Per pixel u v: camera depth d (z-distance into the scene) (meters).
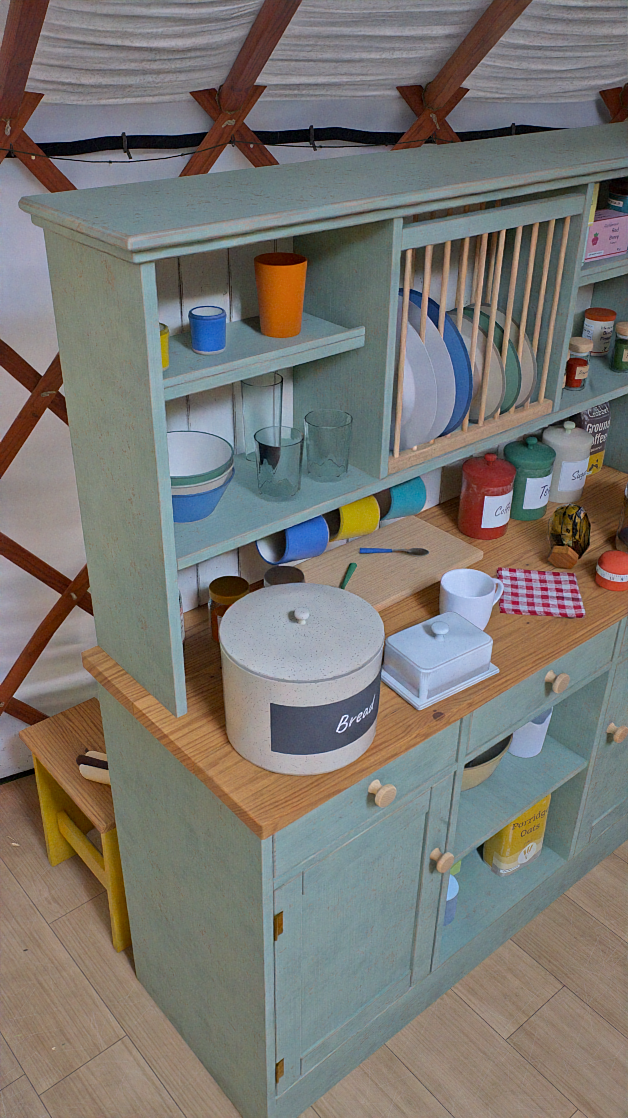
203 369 1.235
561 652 1.583
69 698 2.430
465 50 1.671
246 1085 1.682
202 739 1.366
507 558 1.804
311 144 1.925
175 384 1.216
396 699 1.448
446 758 1.542
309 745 1.272
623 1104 1.790
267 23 1.468
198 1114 1.763
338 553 1.775
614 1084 1.822
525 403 1.674
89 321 1.195
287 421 1.604
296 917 1.441
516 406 1.684
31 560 2.148
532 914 2.124
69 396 1.315
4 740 2.379
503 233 1.447
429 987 1.914
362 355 1.419
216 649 1.548
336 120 1.942
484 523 1.839
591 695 1.879
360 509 1.600
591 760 1.946
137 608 1.378
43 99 1.719
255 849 1.316
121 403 1.202
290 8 1.423
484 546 1.840
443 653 1.435
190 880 1.555
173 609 1.306
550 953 2.065
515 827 1.987
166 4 1.422
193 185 1.247
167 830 1.560
